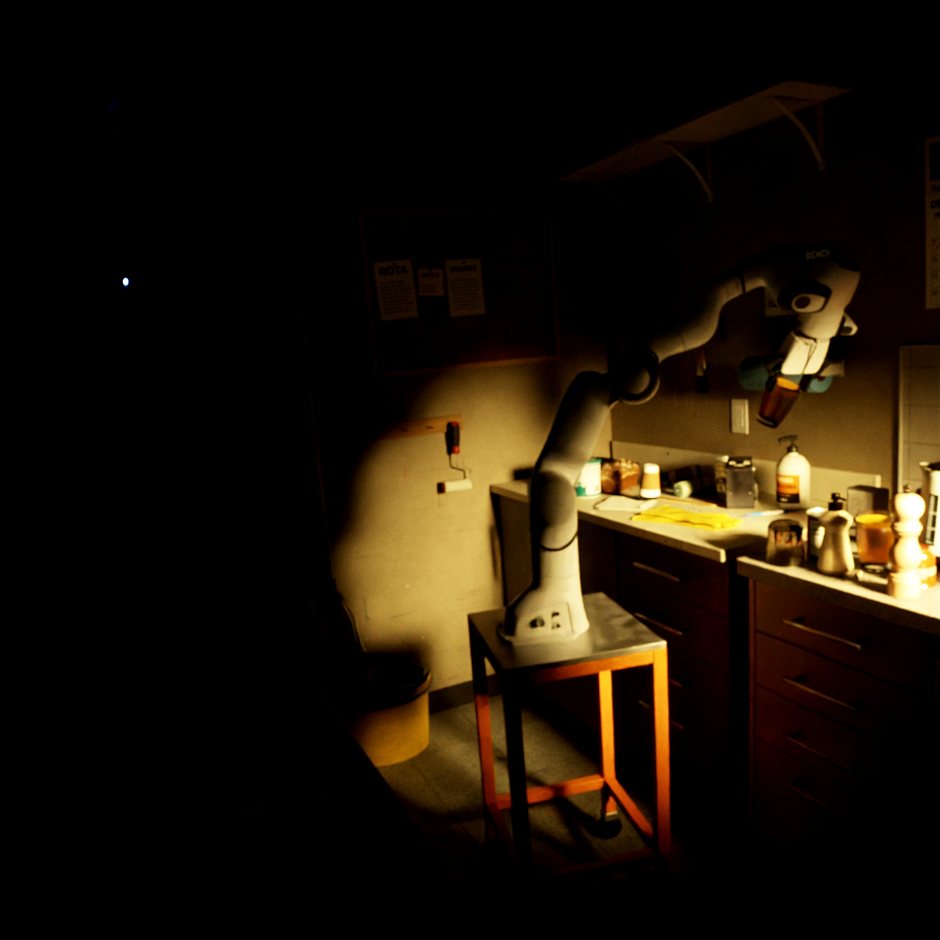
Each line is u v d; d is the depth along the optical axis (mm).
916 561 1394
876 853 1540
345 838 1103
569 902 1913
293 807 1166
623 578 2293
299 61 2507
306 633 2757
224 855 1081
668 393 2842
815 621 1621
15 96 3602
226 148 2692
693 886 1924
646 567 2108
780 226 2246
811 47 2039
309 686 1645
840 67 1968
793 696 1708
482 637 1812
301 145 2546
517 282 2932
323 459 2714
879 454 2054
